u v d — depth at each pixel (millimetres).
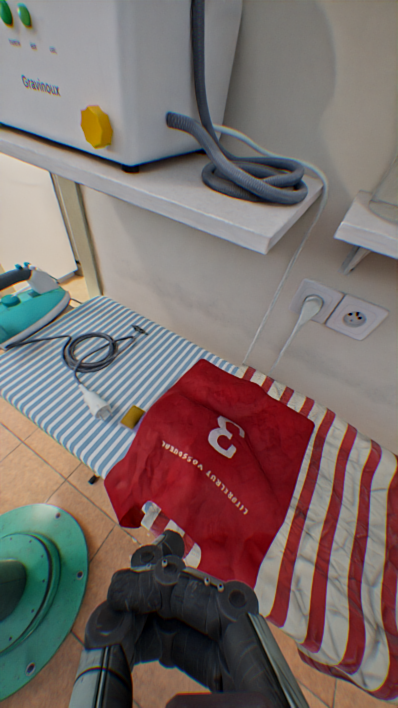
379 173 349
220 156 262
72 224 767
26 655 801
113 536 1057
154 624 113
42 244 1774
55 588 893
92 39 218
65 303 688
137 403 517
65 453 1249
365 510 432
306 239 425
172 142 308
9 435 1275
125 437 468
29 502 1102
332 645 314
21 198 1525
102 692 80
